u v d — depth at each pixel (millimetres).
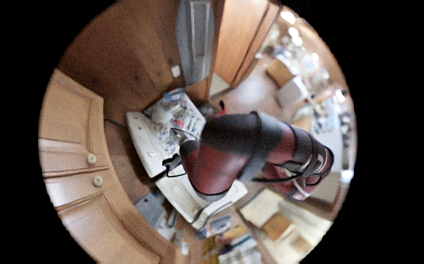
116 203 121
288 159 66
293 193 123
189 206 574
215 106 1752
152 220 351
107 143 417
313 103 888
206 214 614
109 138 457
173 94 684
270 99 1799
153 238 120
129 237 71
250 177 77
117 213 101
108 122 498
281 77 1509
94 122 162
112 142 477
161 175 955
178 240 327
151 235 126
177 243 295
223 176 94
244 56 888
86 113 127
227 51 1049
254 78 1904
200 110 1654
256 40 484
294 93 1085
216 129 85
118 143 547
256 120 75
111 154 418
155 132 752
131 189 425
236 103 1763
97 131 171
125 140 666
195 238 488
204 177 113
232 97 1786
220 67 1581
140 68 397
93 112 162
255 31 351
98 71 167
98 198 81
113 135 518
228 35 700
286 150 60
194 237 494
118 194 148
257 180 79
